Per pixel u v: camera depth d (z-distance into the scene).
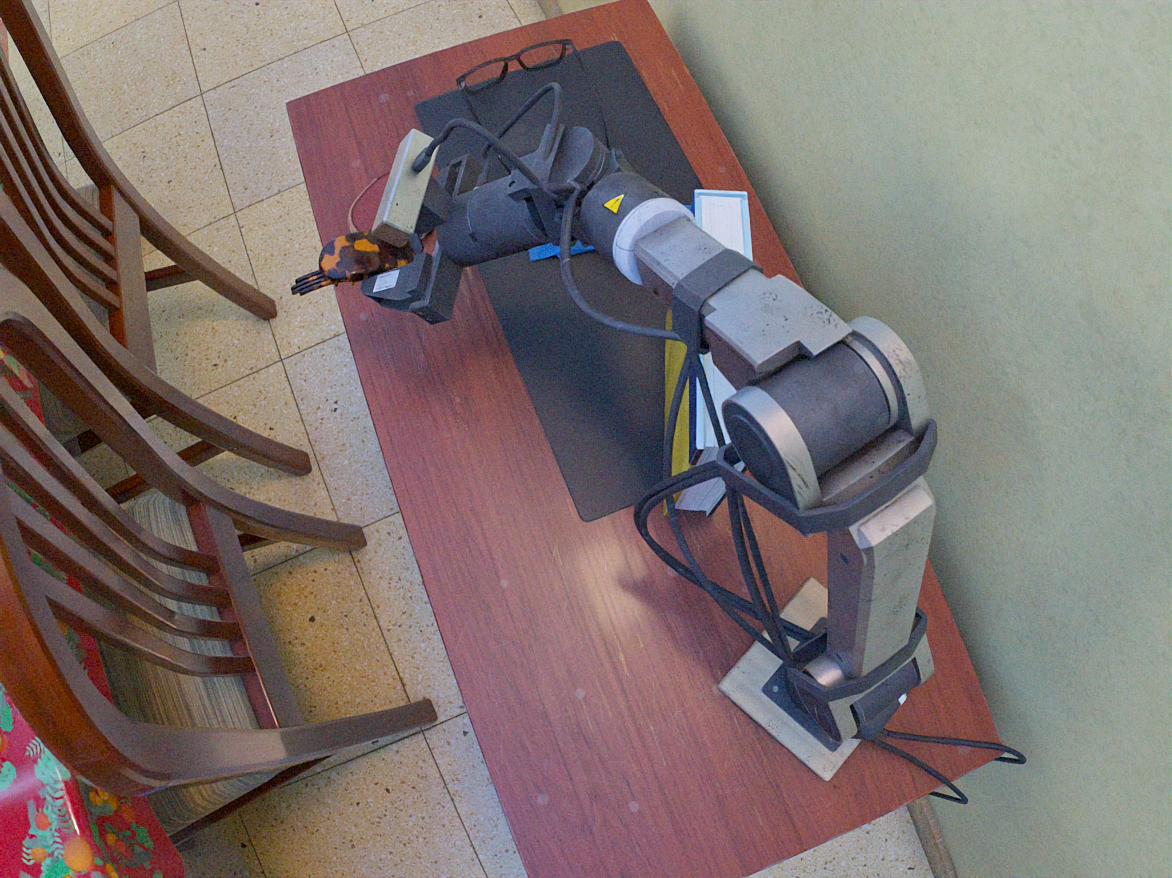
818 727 0.723
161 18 1.654
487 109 0.929
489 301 0.863
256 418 1.385
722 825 0.719
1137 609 0.559
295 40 1.618
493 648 0.766
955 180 0.614
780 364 0.430
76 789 0.513
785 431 0.405
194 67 1.607
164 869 0.558
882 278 0.790
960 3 0.515
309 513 1.339
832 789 0.727
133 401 0.939
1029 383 0.616
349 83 0.946
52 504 0.437
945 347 0.723
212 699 0.803
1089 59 0.425
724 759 0.736
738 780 0.731
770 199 0.975
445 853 1.191
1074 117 0.459
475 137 0.918
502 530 0.797
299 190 1.510
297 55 1.606
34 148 0.752
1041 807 0.792
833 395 0.412
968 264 0.641
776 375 0.431
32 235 0.633
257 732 0.683
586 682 0.757
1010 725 0.820
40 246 0.650
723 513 0.800
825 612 0.756
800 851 0.711
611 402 0.829
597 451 0.815
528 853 0.713
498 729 0.745
